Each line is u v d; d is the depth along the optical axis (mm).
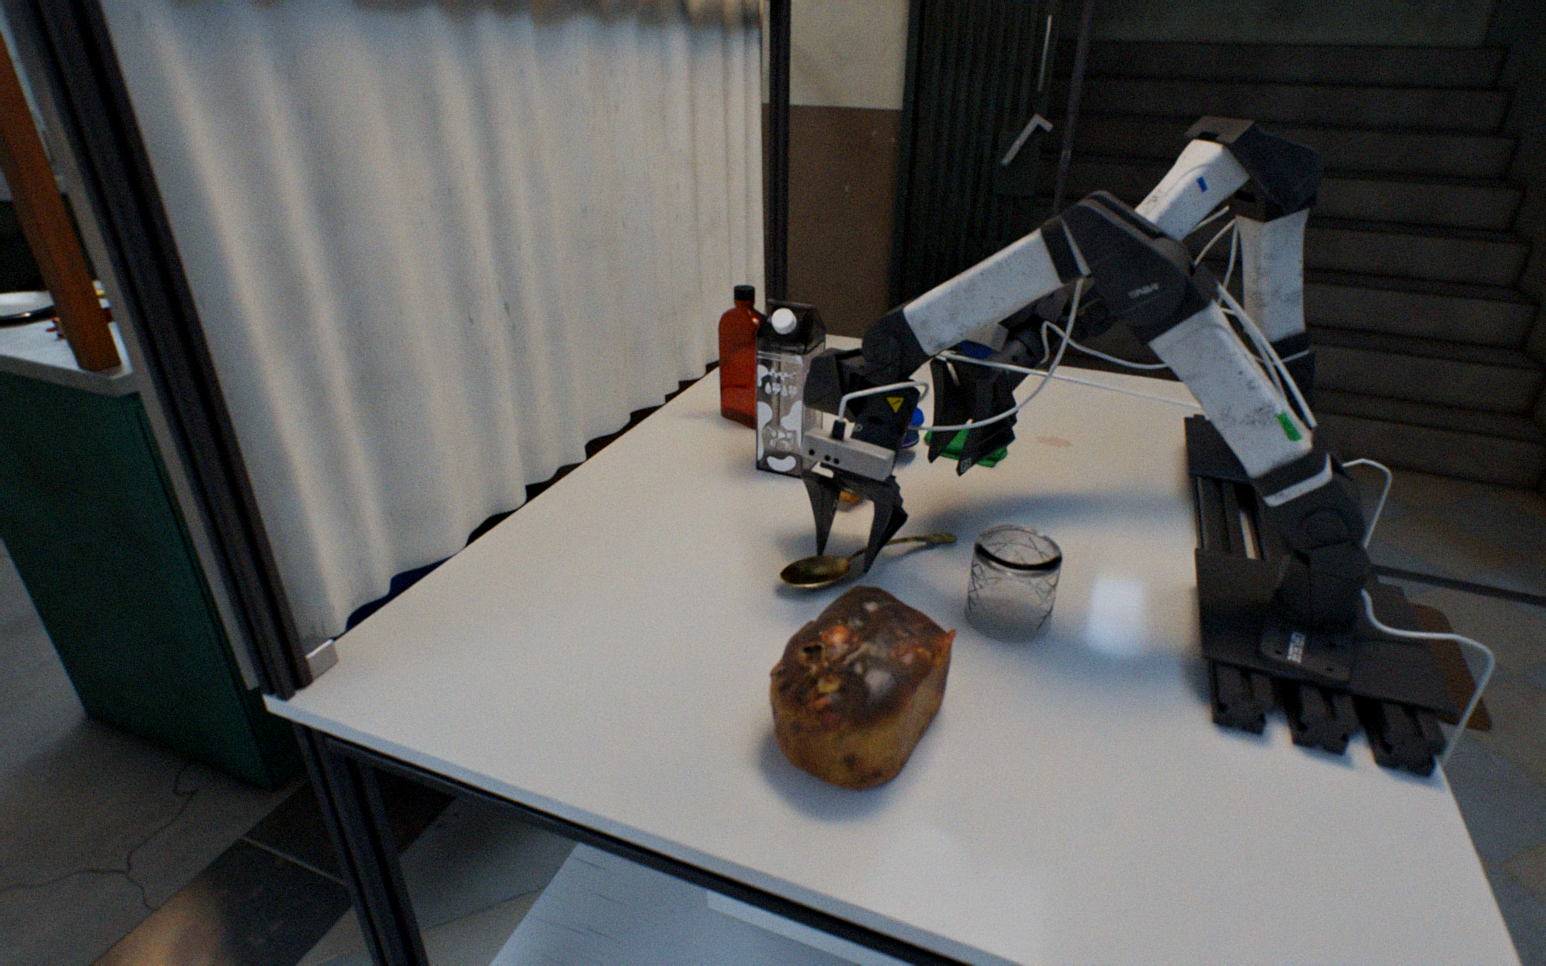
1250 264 1004
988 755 702
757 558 964
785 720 662
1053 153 4200
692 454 1205
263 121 675
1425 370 3060
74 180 560
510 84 933
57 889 1421
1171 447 1259
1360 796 671
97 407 1281
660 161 1254
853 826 635
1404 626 797
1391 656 756
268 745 1573
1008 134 2243
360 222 771
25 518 1518
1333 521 722
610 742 706
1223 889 593
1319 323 3361
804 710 648
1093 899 584
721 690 766
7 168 1097
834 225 2611
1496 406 3026
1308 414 761
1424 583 2334
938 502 1092
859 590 751
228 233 658
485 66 890
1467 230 3459
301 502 758
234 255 665
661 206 1280
